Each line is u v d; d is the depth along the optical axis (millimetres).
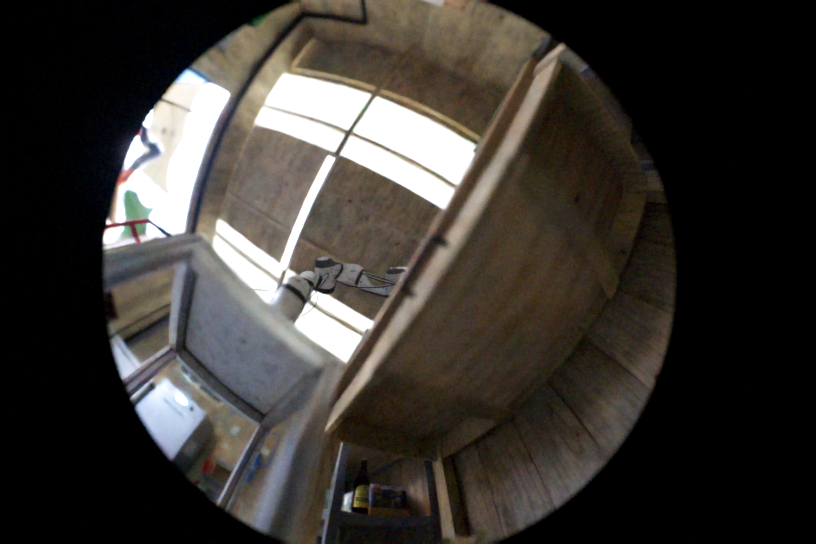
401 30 972
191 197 1380
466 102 1450
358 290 2065
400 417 564
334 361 354
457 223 345
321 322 2249
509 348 356
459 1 470
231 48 648
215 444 924
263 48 912
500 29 584
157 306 1321
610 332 317
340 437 487
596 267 285
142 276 153
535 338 351
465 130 1513
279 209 1939
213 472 718
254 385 395
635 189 268
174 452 463
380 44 1246
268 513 79
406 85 1467
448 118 1469
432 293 317
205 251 274
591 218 357
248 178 1880
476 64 1067
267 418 392
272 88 1456
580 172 322
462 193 357
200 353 374
